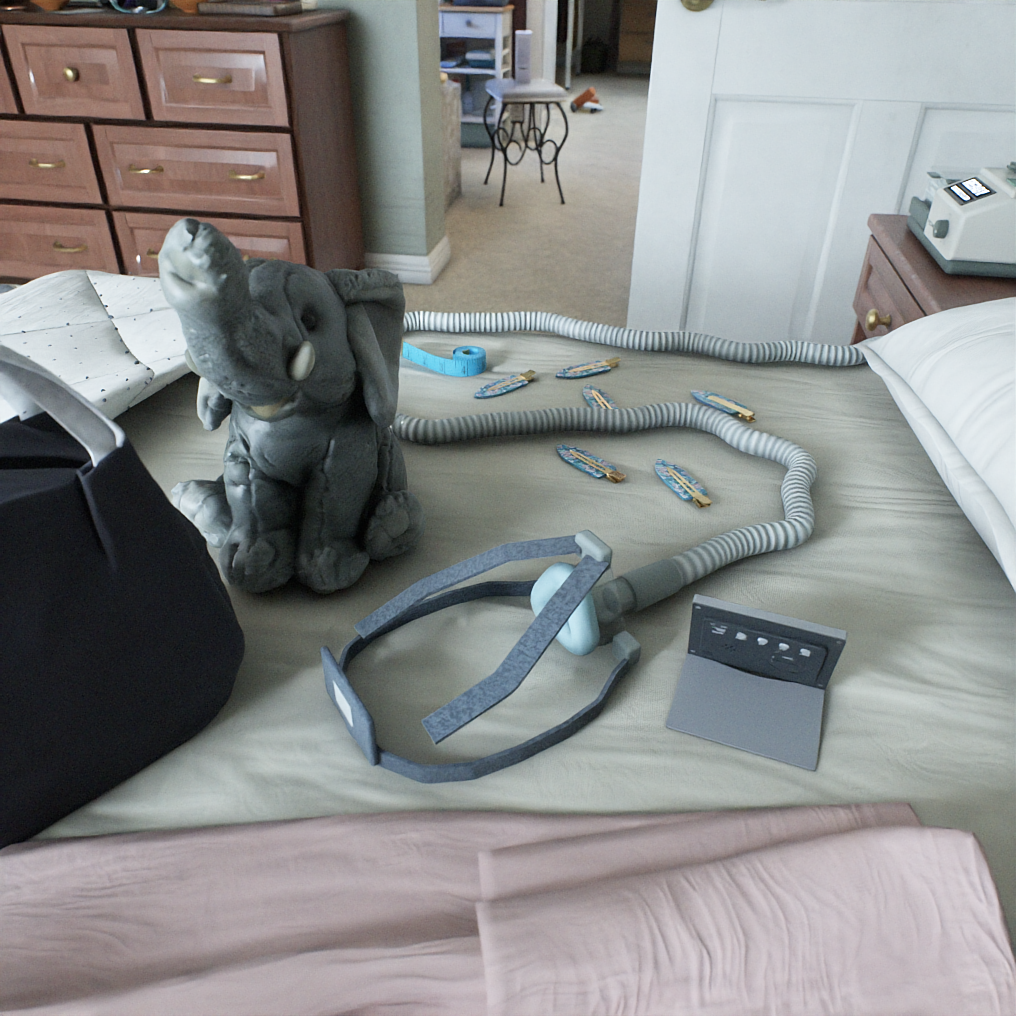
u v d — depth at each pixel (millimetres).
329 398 526
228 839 422
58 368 823
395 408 572
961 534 659
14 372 350
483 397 843
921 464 742
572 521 666
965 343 688
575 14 7925
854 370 916
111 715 433
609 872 407
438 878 406
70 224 2607
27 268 2710
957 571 620
